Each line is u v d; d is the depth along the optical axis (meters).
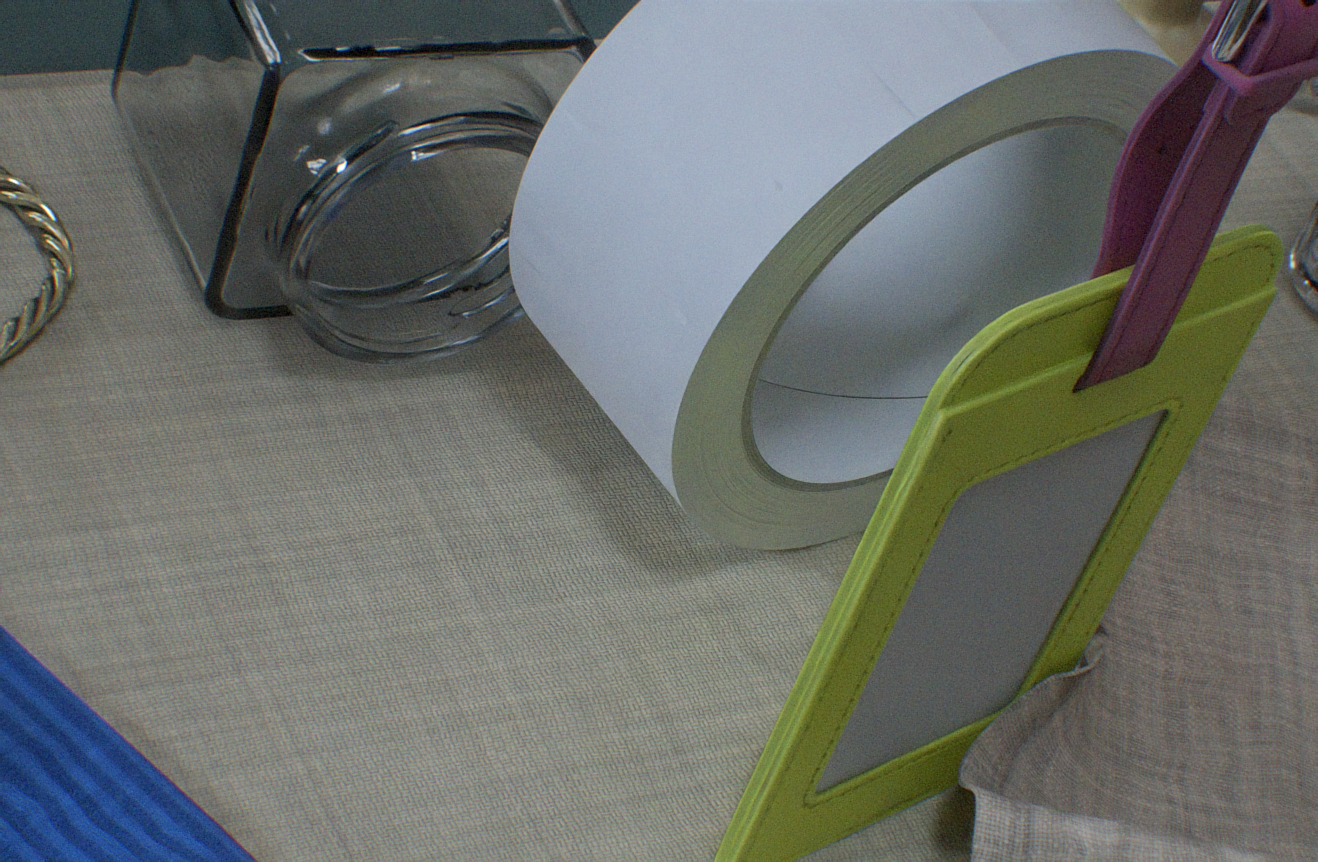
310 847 0.531
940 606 0.525
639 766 0.562
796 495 0.593
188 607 0.558
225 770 0.537
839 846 0.562
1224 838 0.584
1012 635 0.551
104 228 0.615
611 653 0.578
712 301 0.541
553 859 0.543
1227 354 0.526
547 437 0.610
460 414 0.608
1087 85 0.554
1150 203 0.491
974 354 0.476
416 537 0.584
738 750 0.571
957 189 0.625
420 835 0.539
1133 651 0.611
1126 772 0.591
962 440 0.488
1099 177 0.597
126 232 0.616
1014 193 0.616
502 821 0.546
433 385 0.611
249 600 0.563
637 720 0.569
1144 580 0.626
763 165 0.538
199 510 0.574
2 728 0.523
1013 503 0.516
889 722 0.544
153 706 0.542
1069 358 0.495
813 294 0.629
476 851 0.540
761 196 0.537
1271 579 0.637
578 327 0.571
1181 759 0.597
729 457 0.572
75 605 0.552
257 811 0.533
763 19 0.547
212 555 0.568
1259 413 0.666
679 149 0.547
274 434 0.591
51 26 0.653
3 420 0.576
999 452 0.499
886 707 0.539
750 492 0.584
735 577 0.599
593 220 0.559
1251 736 0.605
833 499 0.602
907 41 0.541
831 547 0.611
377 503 0.587
